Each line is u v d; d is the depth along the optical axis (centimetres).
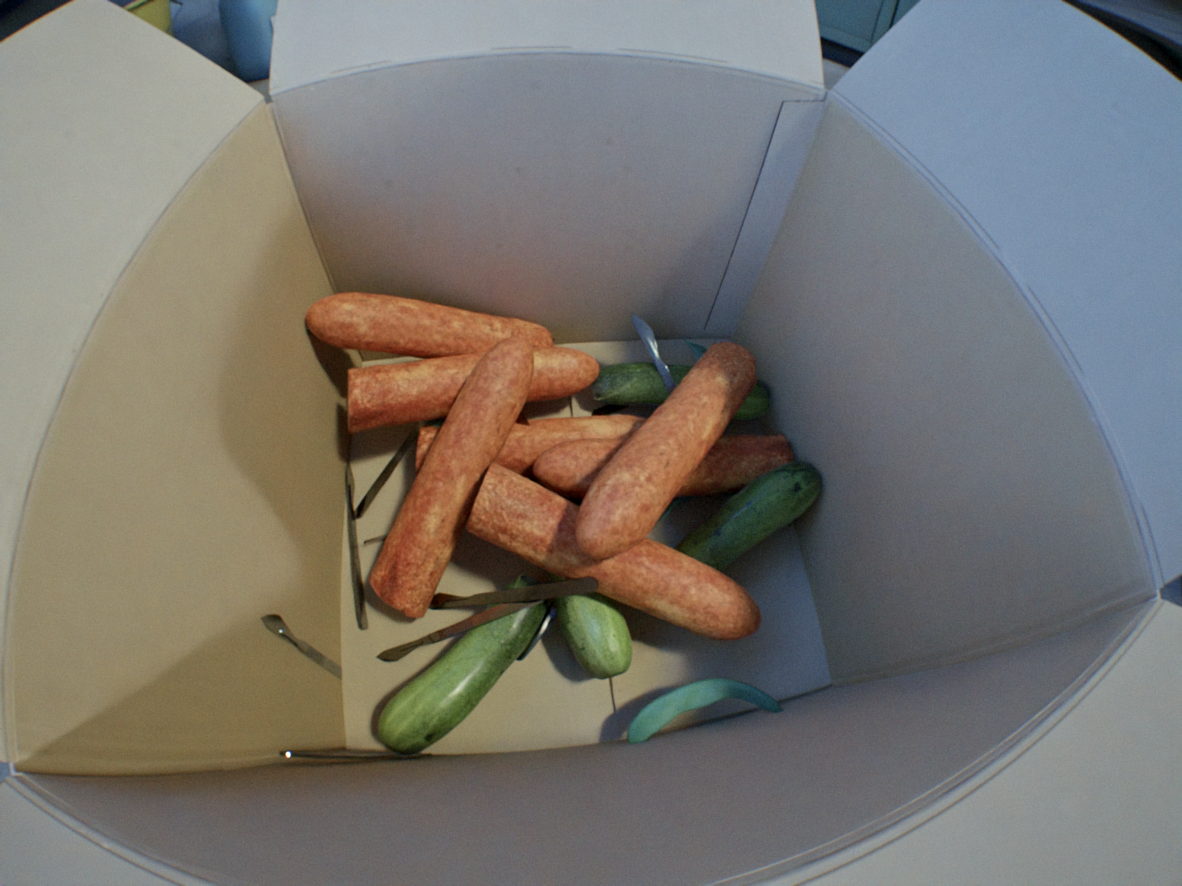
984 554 19.6
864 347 29.7
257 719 19.3
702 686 30.4
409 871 7.4
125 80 11.7
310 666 27.6
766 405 42.9
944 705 13.2
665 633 36.2
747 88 26.9
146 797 7.5
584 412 45.9
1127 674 6.1
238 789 12.1
